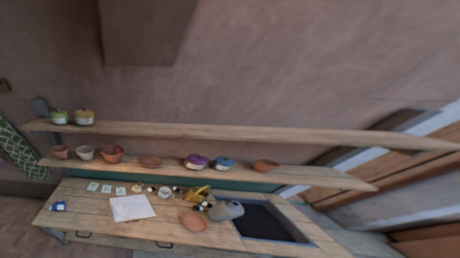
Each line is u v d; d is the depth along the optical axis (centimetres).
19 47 58.3
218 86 60.7
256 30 46.8
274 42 48.4
